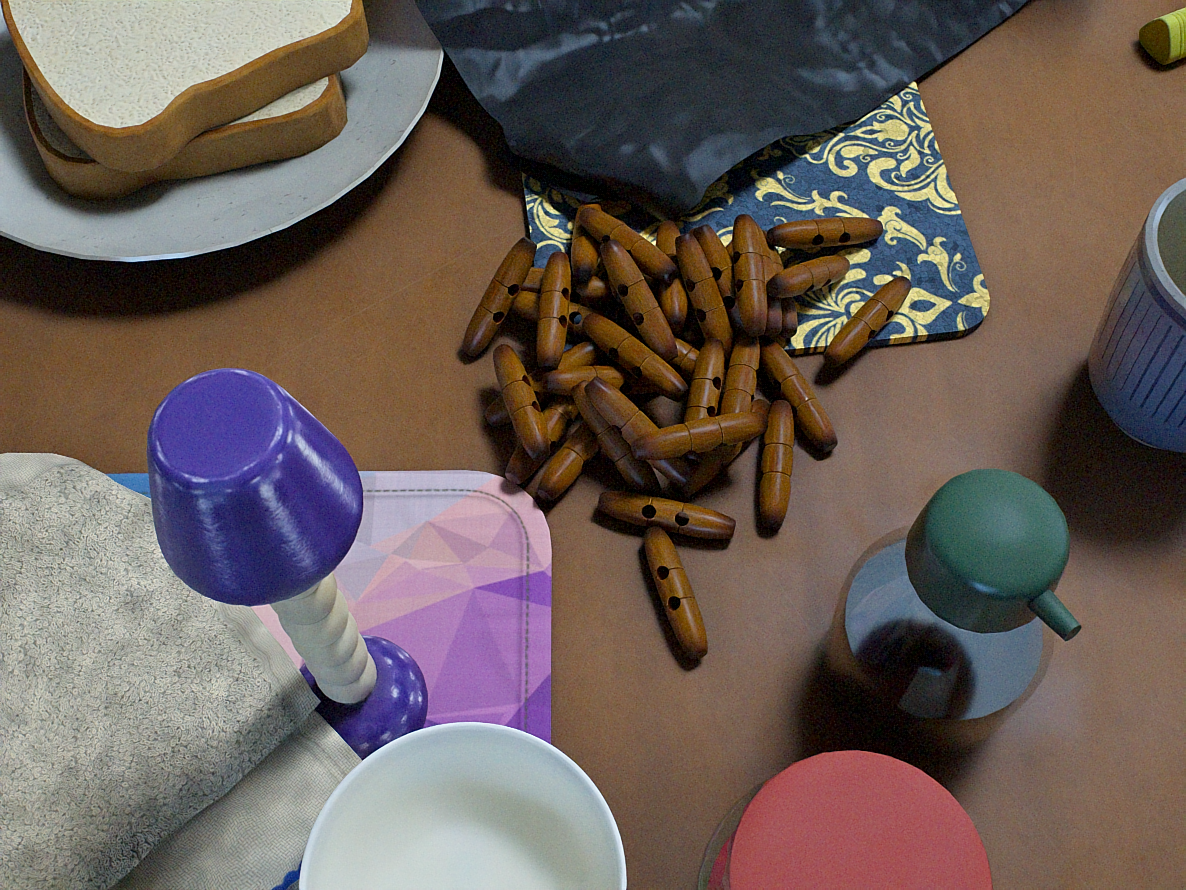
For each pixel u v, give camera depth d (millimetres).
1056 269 497
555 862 380
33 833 368
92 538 419
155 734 383
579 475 454
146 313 488
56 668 397
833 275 477
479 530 442
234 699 387
